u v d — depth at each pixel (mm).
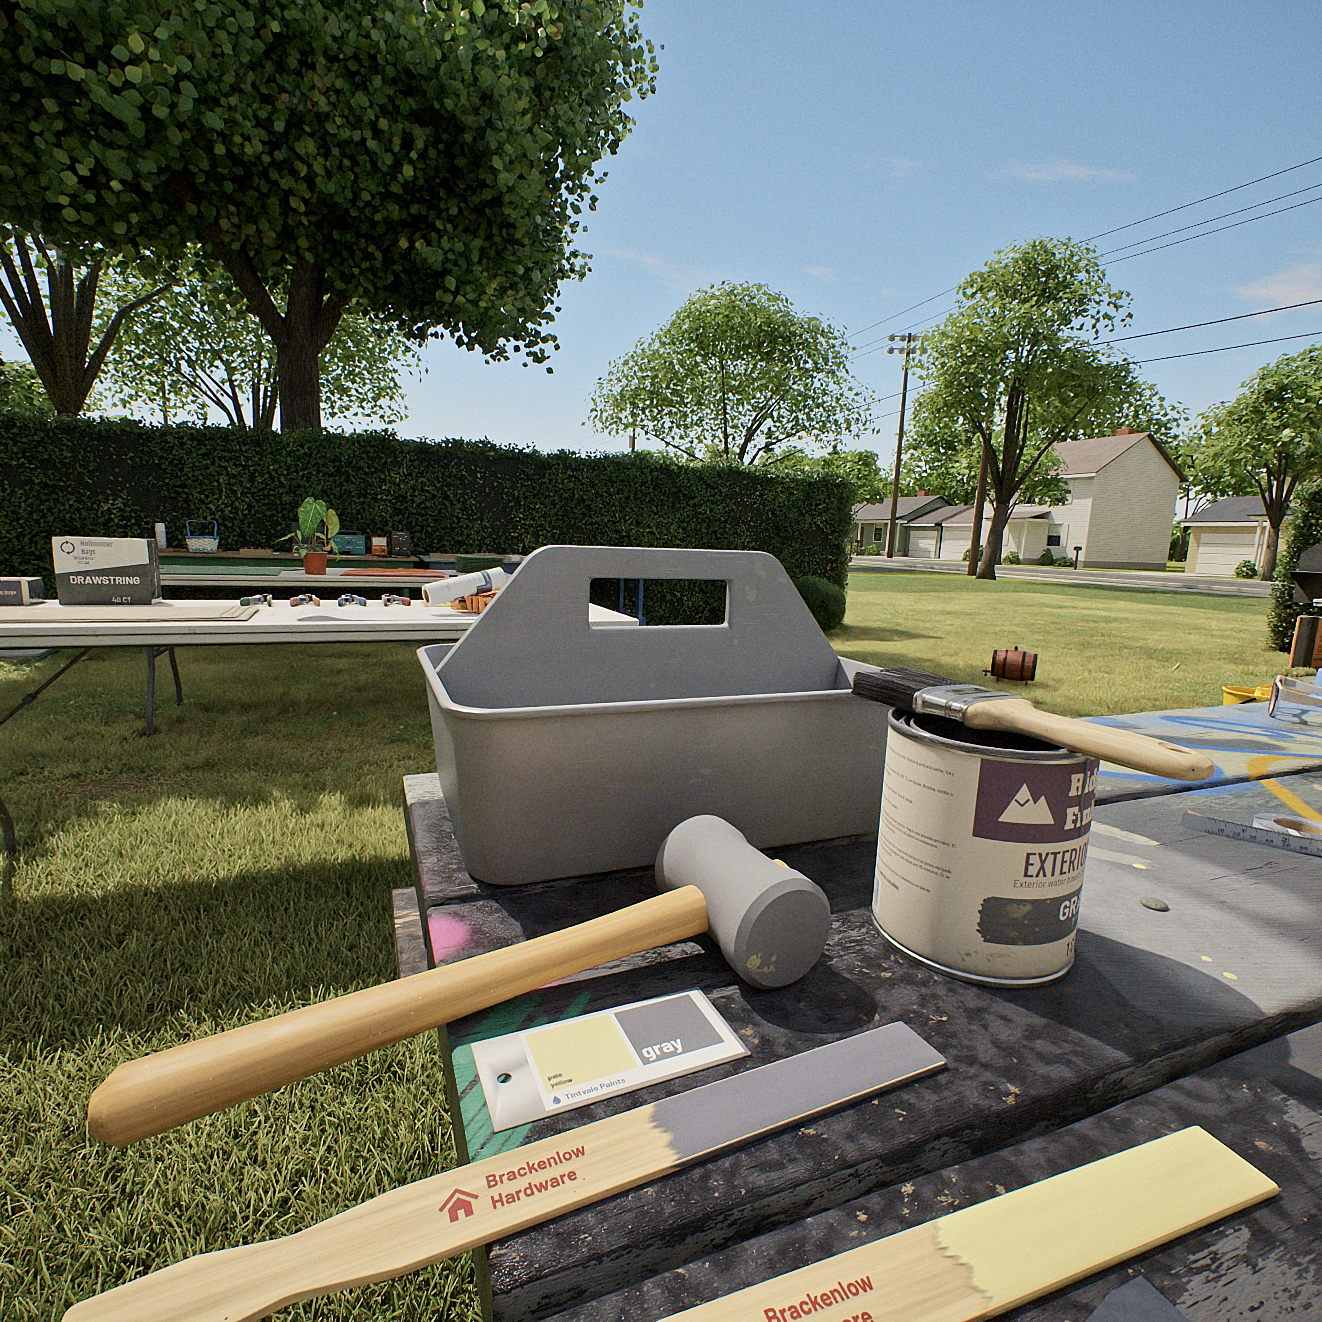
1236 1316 212
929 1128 276
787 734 497
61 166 4460
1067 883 363
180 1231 1008
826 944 399
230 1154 1095
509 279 6407
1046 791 349
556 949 341
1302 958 403
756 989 357
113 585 1968
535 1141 263
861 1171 262
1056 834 354
